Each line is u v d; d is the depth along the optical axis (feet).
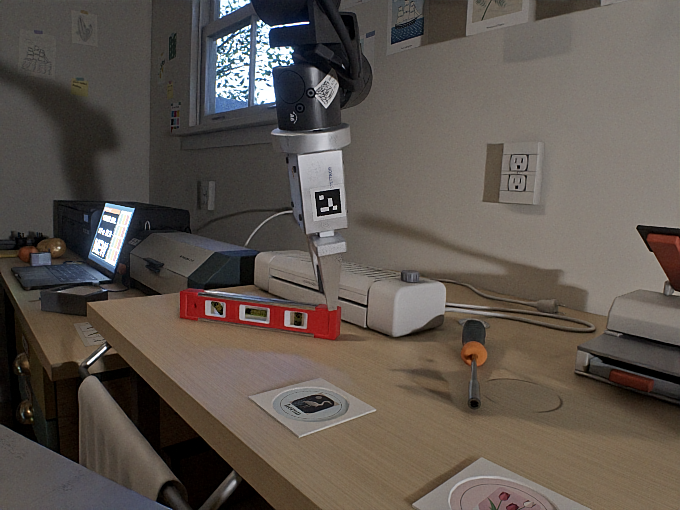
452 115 3.328
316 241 1.360
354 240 4.174
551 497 0.961
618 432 1.259
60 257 5.436
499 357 1.836
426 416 1.319
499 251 3.104
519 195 2.887
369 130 3.964
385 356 1.791
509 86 2.985
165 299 2.474
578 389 1.549
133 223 5.315
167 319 2.117
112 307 2.261
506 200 2.955
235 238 5.815
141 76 7.737
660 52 2.330
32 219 6.971
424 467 1.067
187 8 6.608
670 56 2.297
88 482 0.847
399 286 1.995
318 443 1.150
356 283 2.155
